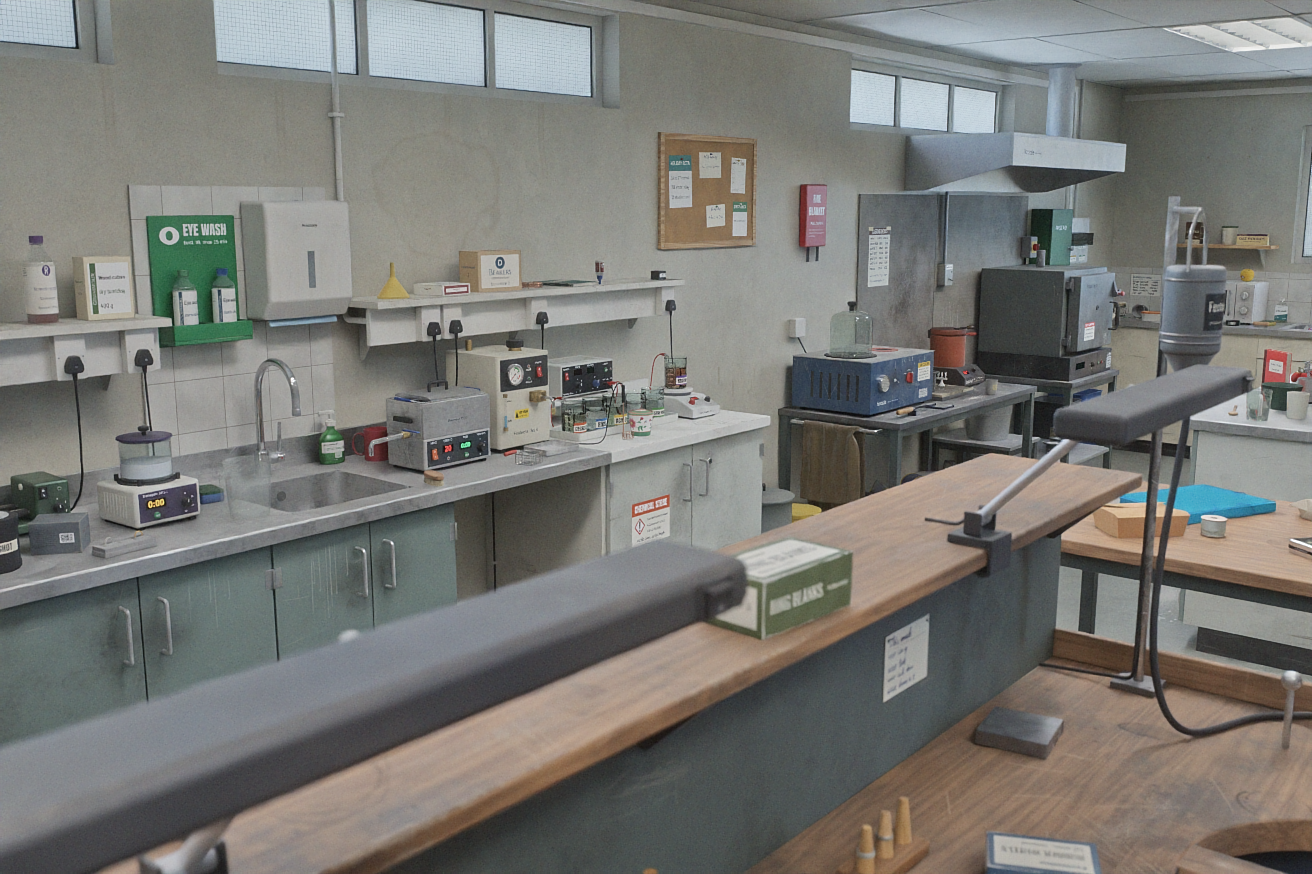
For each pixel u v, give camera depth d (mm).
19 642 2611
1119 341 8411
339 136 3737
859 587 1362
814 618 1255
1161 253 8703
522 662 574
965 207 7024
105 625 2754
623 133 4755
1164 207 8646
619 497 4075
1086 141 6771
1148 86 8572
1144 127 8657
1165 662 1943
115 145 3240
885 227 6355
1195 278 1651
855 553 1495
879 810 1540
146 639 2835
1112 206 8827
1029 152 6213
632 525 4143
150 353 3146
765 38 5389
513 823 1095
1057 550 2031
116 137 3239
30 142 3073
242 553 3004
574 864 1166
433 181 4070
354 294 3880
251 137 3541
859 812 1535
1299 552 2934
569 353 4666
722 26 5108
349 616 3276
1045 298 6967
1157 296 8753
